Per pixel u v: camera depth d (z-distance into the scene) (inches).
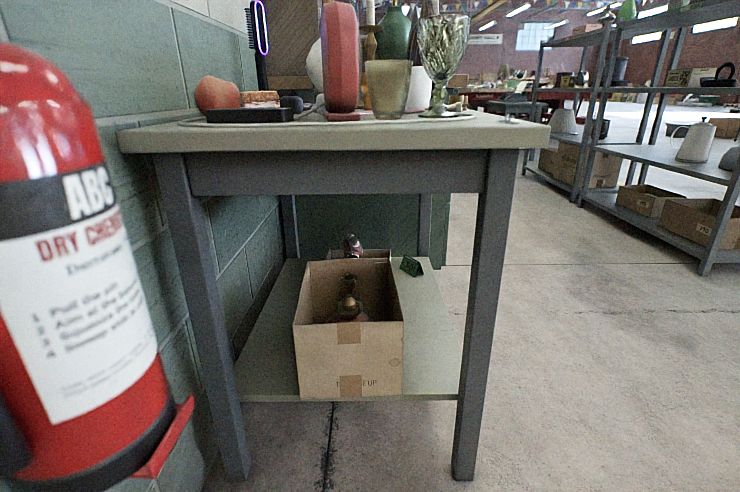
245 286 46.02
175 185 23.84
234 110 24.07
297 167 23.77
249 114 24.05
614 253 80.52
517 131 21.37
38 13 17.56
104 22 21.94
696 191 126.53
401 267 55.30
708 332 54.45
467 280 70.05
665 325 56.16
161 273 27.60
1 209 9.86
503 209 24.38
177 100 30.21
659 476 34.49
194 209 24.93
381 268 41.04
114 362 13.06
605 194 109.83
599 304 61.79
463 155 23.45
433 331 41.16
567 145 122.17
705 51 659.75
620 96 829.84
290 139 21.58
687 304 61.46
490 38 951.99
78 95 11.74
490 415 41.14
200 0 34.46
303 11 51.04
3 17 15.90
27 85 10.02
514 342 52.86
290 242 58.77
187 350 31.40
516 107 173.35
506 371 47.48
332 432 39.35
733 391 43.93
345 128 21.43
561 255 79.90
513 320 57.85
